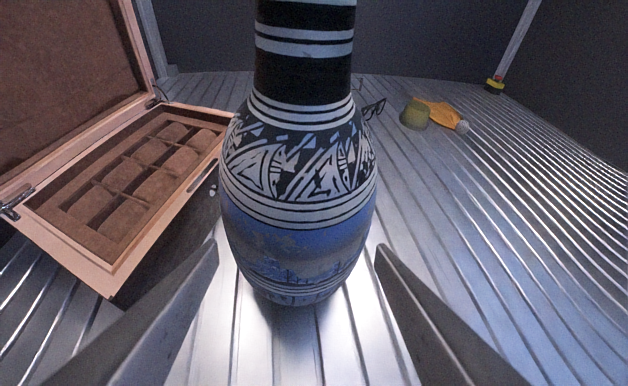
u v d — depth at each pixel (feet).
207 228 1.006
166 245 0.745
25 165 0.774
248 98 0.493
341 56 0.384
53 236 0.650
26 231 0.647
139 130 1.253
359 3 2.491
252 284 0.639
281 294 0.590
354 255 0.578
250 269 0.567
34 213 0.693
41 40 0.767
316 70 0.373
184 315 0.208
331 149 0.424
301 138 0.413
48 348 0.612
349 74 0.433
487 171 1.573
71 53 0.902
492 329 0.780
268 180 0.418
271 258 0.489
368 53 2.902
